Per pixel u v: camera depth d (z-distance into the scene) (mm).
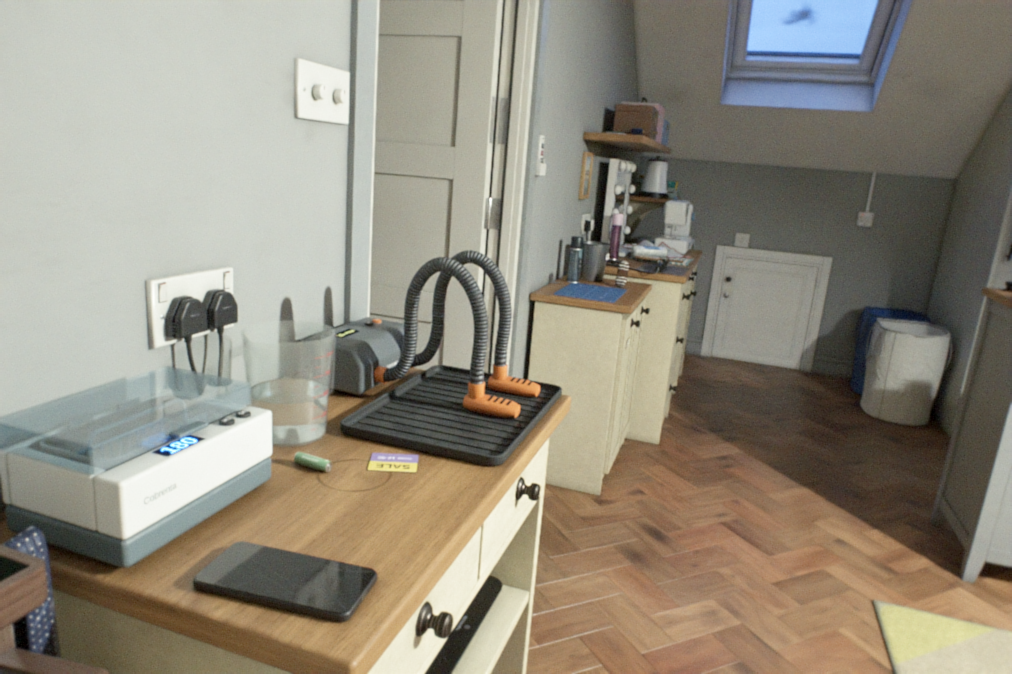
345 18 1155
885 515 2578
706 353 4687
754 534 2366
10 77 651
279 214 1068
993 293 2260
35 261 703
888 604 2009
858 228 4242
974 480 2238
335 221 1220
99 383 800
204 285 924
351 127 1210
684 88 3949
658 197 4079
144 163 813
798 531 2409
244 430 744
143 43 786
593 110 3027
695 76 3848
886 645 1830
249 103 967
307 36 1067
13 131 662
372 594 621
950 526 2530
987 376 2267
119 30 754
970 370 2399
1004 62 3271
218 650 596
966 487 2295
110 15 741
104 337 797
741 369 4433
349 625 578
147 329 855
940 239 4111
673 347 3052
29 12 659
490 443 965
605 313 2412
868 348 3993
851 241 4270
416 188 2279
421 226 2302
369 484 827
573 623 1830
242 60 941
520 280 2310
